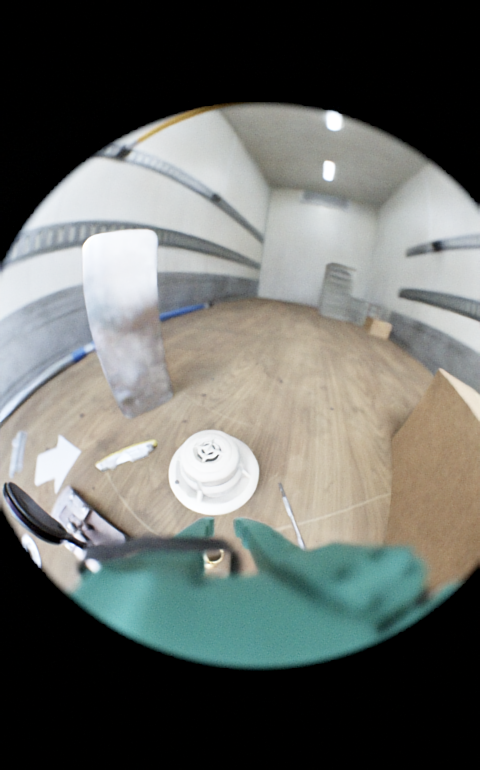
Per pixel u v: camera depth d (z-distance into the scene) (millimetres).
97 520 91
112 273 129
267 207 1639
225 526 145
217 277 1290
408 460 177
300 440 265
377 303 1687
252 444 250
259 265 2199
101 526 87
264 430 277
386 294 1433
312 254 2002
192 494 153
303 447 254
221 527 143
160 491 163
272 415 309
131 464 182
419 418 194
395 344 1183
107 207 198
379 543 114
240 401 333
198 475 139
